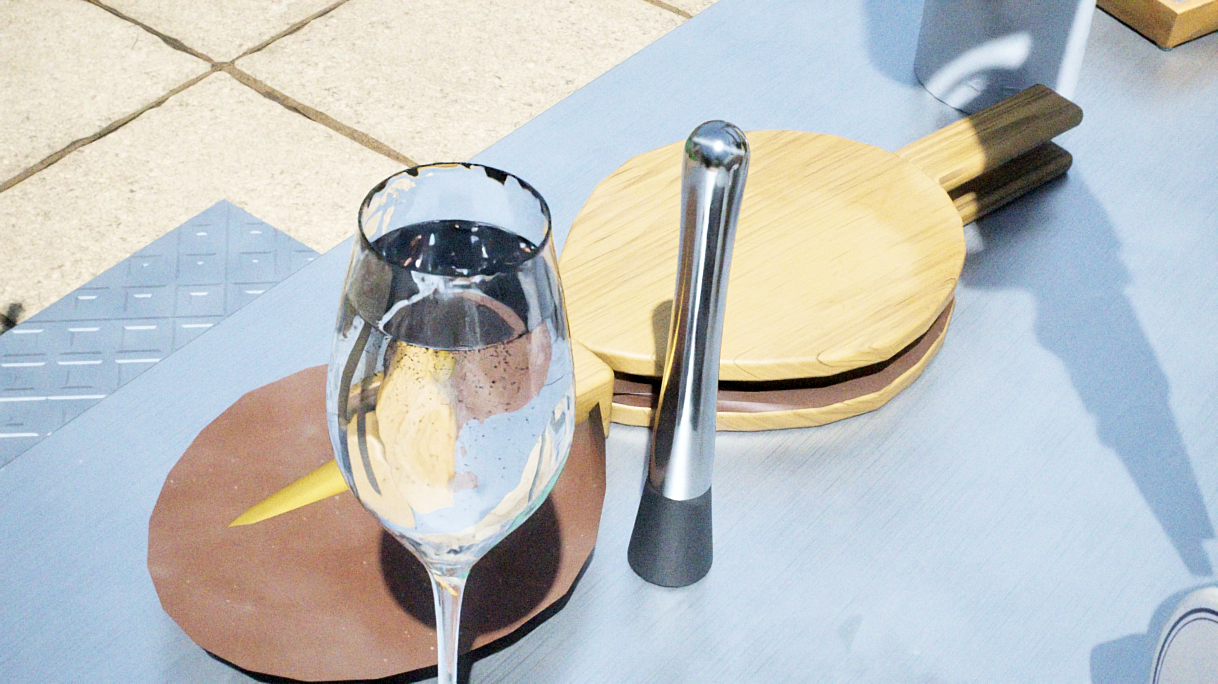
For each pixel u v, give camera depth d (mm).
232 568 735
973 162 959
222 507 759
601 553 793
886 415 870
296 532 753
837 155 953
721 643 760
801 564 795
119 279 1373
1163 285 959
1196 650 646
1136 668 762
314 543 750
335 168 2732
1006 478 843
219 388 853
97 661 728
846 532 811
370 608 725
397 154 2770
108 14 3016
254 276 1386
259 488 770
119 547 775
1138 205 1011
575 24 3075
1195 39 1153
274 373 863
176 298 1361
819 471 839
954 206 928
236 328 885
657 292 860
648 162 937
